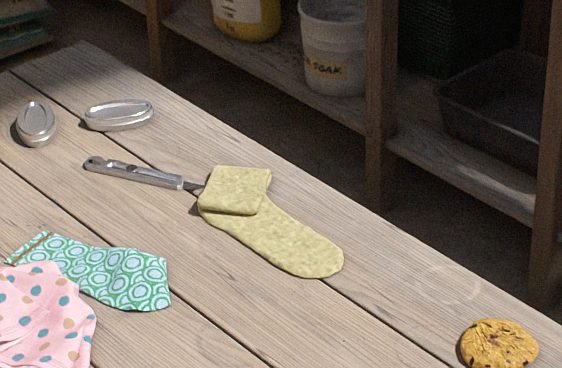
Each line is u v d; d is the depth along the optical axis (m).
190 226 1.741
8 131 1.952
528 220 2.844
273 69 3.413
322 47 3.222
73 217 1.776
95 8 4.193
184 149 1.894
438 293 1.608
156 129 1.942
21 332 1.566
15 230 1.748
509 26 3.374
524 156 2.948
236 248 1.698
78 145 1.914
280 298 1.612
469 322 1.562
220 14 3.533
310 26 3.213
